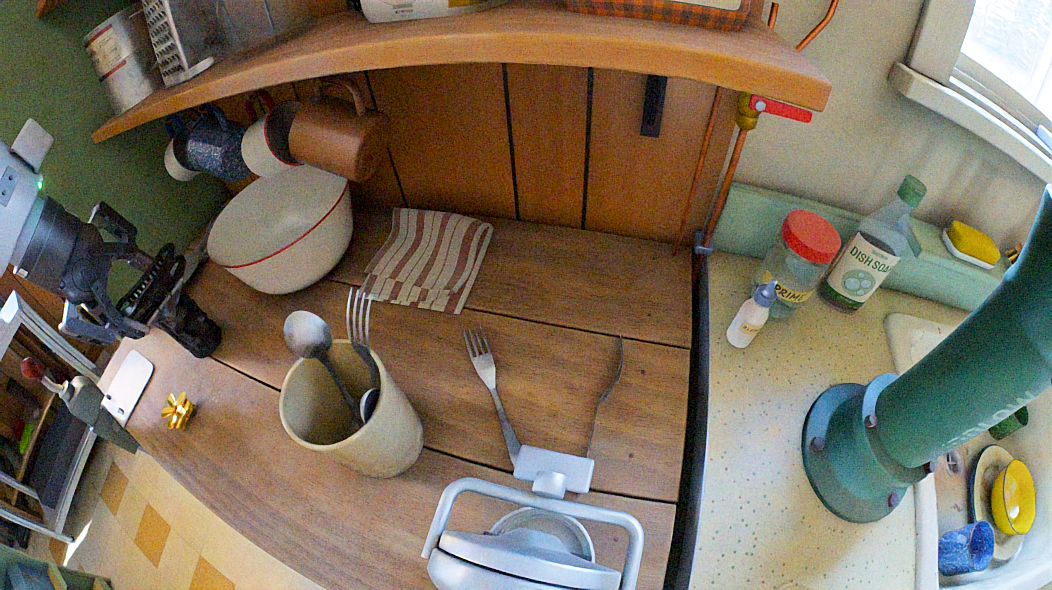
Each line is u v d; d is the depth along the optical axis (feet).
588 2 0.661
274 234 1.836
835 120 1.094
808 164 1.278
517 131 1.555
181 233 1.970
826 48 0.909
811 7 0.823
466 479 0.635
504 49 0.620
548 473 0.624
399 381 1.396
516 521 1.012
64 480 2.525
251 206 1.689
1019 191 0.818
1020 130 0.649
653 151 1.470
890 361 1.248
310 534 1.014
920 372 0.713
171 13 0.720
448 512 0.601
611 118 1.404
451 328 1.542
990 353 0.461
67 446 2.745
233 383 1.374
